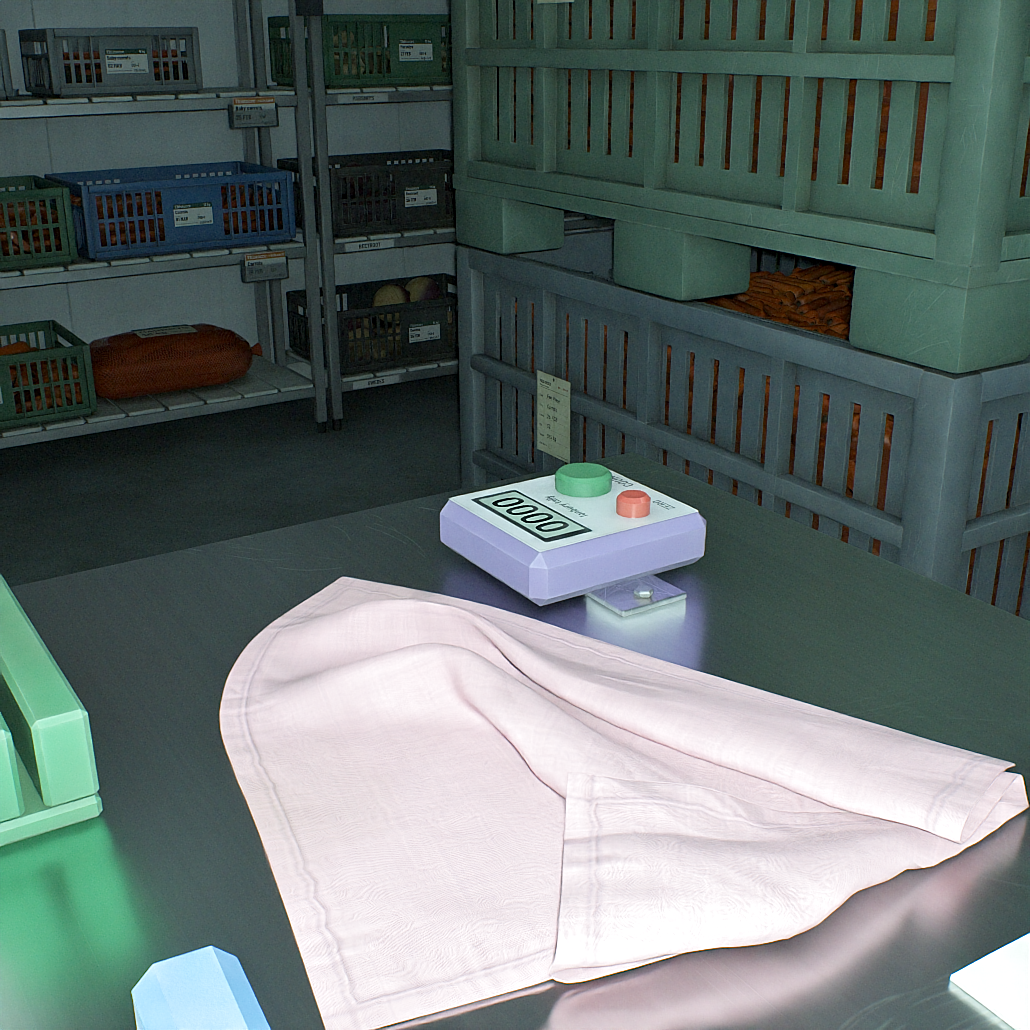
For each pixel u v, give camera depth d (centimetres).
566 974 33.1
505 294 233.6
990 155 136.8
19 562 289.3
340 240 365.9
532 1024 31.9
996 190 139.1
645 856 36.0
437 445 370.0
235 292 404.4
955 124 138.5
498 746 44.2
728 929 33.4
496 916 35.4
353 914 35.8
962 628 53.0
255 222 355.6
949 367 146.2
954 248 142.0
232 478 343.5
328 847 38.8
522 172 215.1
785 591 56.7
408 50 362.8
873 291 153.6
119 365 351.5
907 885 37.0
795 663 50.2
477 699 43.9
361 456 360.8
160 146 377.3
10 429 333.4
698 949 33.3
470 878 37.2
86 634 52.9
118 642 52.2
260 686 48.3
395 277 434.1
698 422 192.6
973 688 48.2
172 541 300.9
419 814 40.3
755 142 173.8
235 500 327.2
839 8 152.5
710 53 169.7
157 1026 23.9
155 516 316.6
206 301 400.0
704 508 66.6
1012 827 39.7
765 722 43.5
